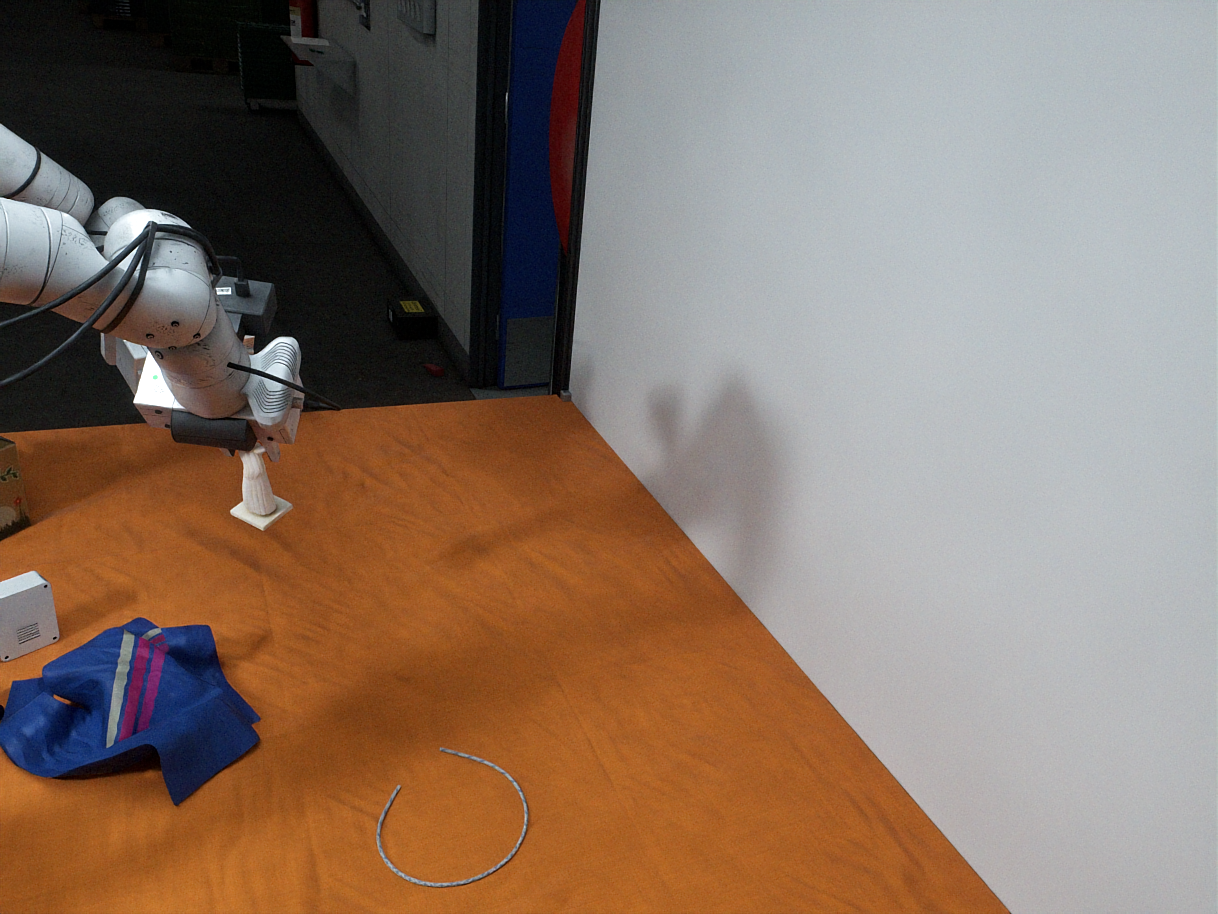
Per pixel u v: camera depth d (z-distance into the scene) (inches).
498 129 142.80
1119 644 35.19
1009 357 38.42
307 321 177.01
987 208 38.78
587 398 78.16
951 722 43.36
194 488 63.82
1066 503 36.64
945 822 44.40
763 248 53.18
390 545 60.21
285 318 177.15
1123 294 33.74
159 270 30.39
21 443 66.67
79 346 157.75
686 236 60.85
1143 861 35.23
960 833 43.59
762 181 52.73
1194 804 33.21
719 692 51.31
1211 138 30.58
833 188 47.30
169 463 66.26
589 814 43.47
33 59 375.46
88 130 286.31
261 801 42.49
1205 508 31.80
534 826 42.62
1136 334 33.43
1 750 43.68
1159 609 33.63
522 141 142.96
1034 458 37.77
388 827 41.88
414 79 173.66
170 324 30.60
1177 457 32.50
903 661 45.85
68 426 134.95
